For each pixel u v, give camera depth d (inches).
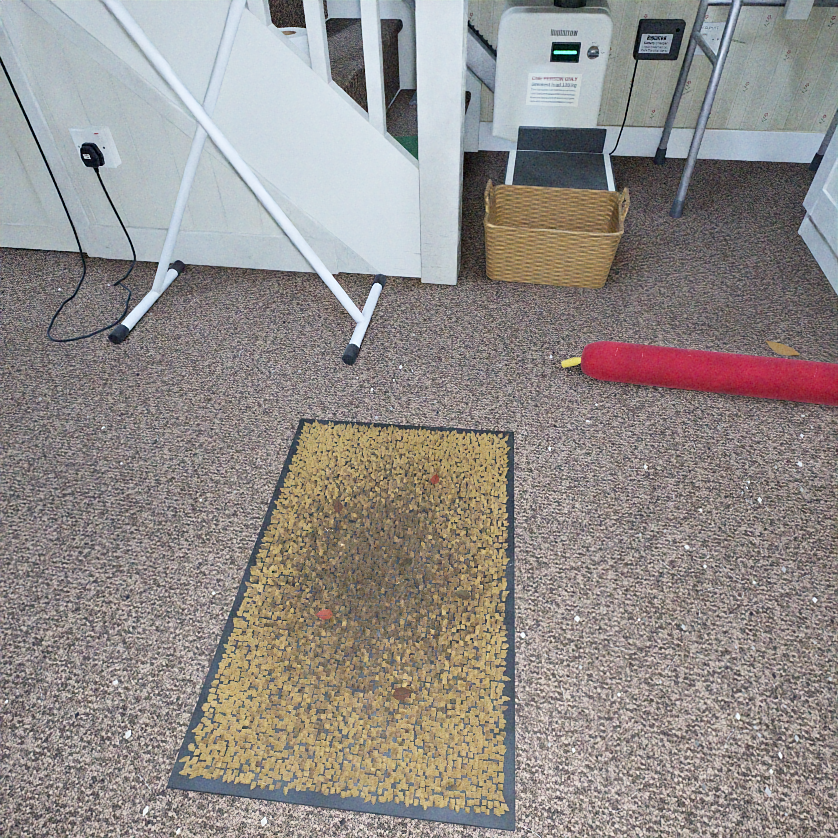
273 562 35.91
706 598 33.89
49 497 40.20
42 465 42.31
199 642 32.63
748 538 36.72
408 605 33.75
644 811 26.55
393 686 30.56
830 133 72.96
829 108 73.91
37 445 43.75
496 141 82.45
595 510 38.49
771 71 72.22
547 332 52.47
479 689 30.34
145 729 29.46
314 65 47.61
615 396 46.21
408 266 58.87
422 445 42.73
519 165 68.00
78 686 31.05
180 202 49.84
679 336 51.66
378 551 36.38
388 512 38.36
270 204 46.13
